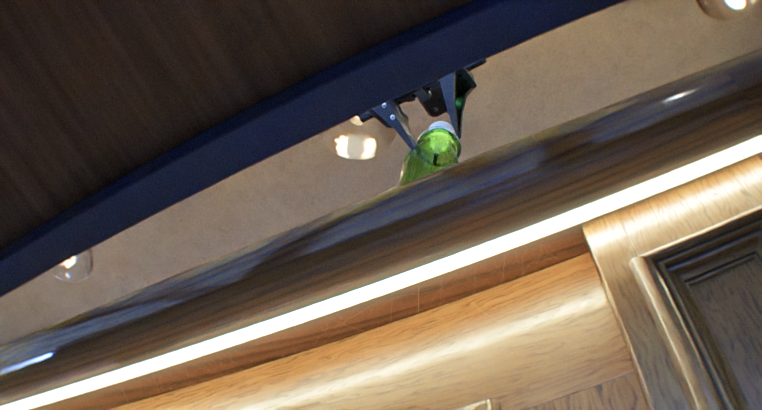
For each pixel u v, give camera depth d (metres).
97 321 0.561
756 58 0.434
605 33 2.129
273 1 0.426
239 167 0.459
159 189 0.468
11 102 0.461
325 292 0.500
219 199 2.498
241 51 0.445
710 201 0.450
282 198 2.497
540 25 0.402
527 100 2.275
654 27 2.108
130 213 0.480
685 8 2.063
